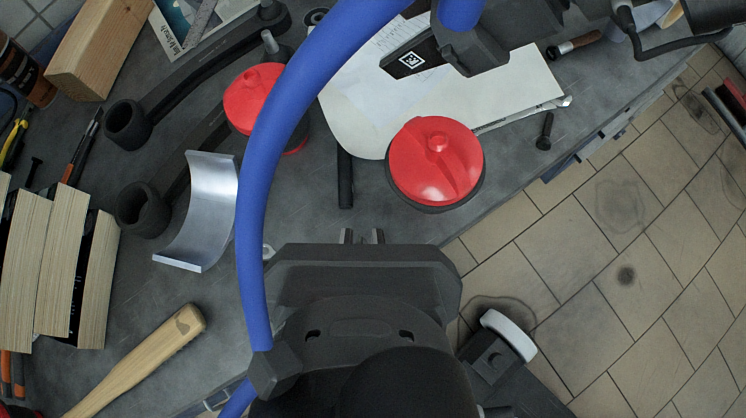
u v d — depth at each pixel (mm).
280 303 180
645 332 1135
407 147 346
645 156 1334
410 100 473
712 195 1256
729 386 1011
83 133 513
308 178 453
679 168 1306
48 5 503
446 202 339
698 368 1062
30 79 481
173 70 529
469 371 990
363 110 463
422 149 342
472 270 1265
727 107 1372
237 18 550
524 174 433
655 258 1211
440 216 425
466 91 463
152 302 420
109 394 351
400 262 216
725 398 999
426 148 323
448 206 344
